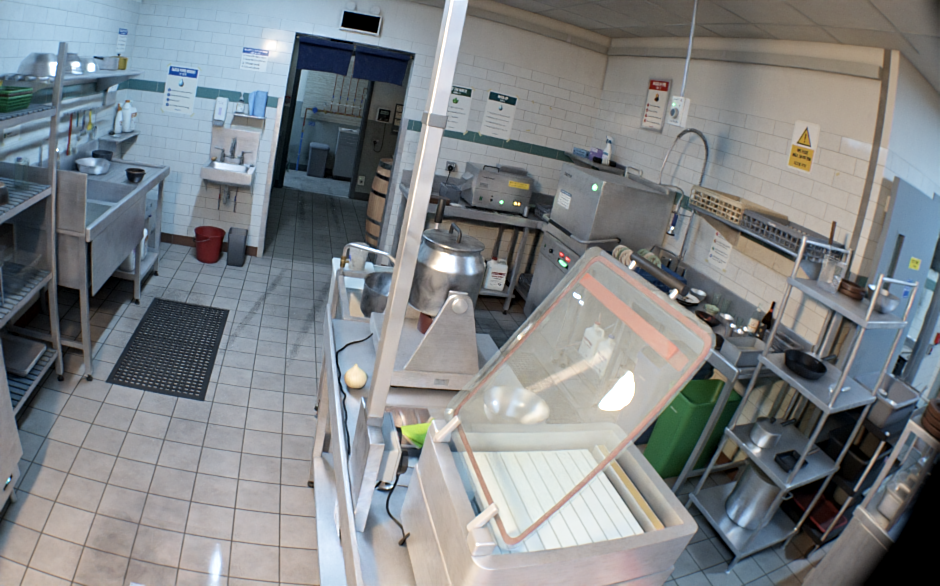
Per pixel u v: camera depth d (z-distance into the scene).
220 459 2.327
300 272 4.910
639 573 0.760
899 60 1.726
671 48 3.896
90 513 1.722
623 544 0.735
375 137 7.930
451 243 1.746
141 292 3.798
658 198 3.731
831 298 1.729
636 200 3.705
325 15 4.555
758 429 2.029
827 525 1.854
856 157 2.081
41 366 2.259
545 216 4.323
